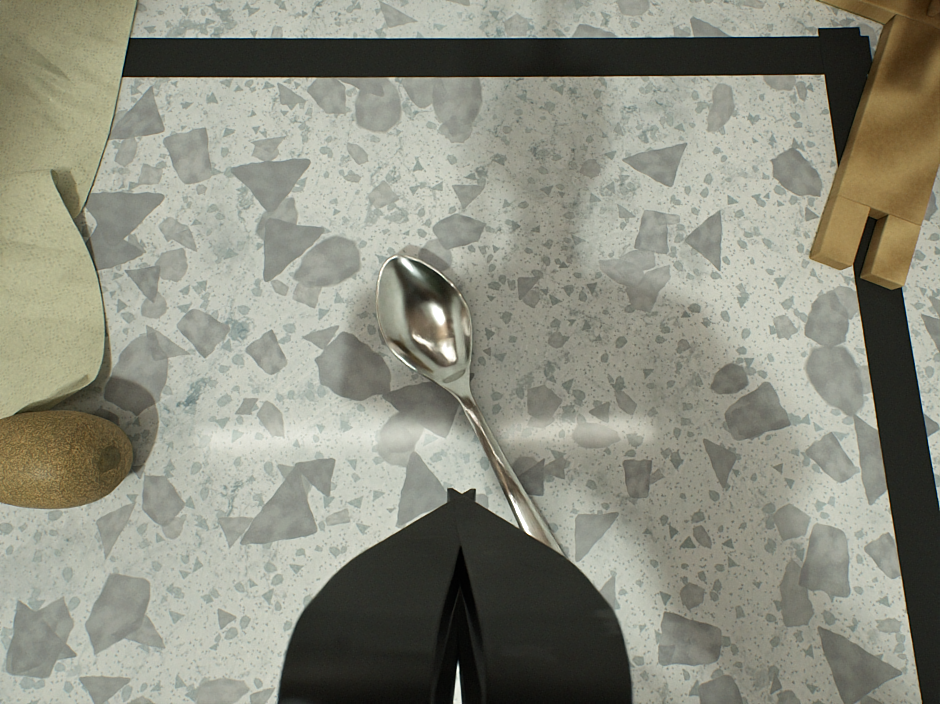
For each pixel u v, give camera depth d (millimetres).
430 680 60
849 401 231
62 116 244
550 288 237
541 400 229
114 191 240
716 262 240
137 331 230
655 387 231
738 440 227
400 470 223
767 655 214
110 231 237
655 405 229
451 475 223
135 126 246
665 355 233
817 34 261
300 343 231
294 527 218
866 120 244
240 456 222
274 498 220
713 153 249
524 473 223
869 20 262
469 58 255
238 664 209
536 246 240
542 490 222
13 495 178
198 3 257
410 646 62
